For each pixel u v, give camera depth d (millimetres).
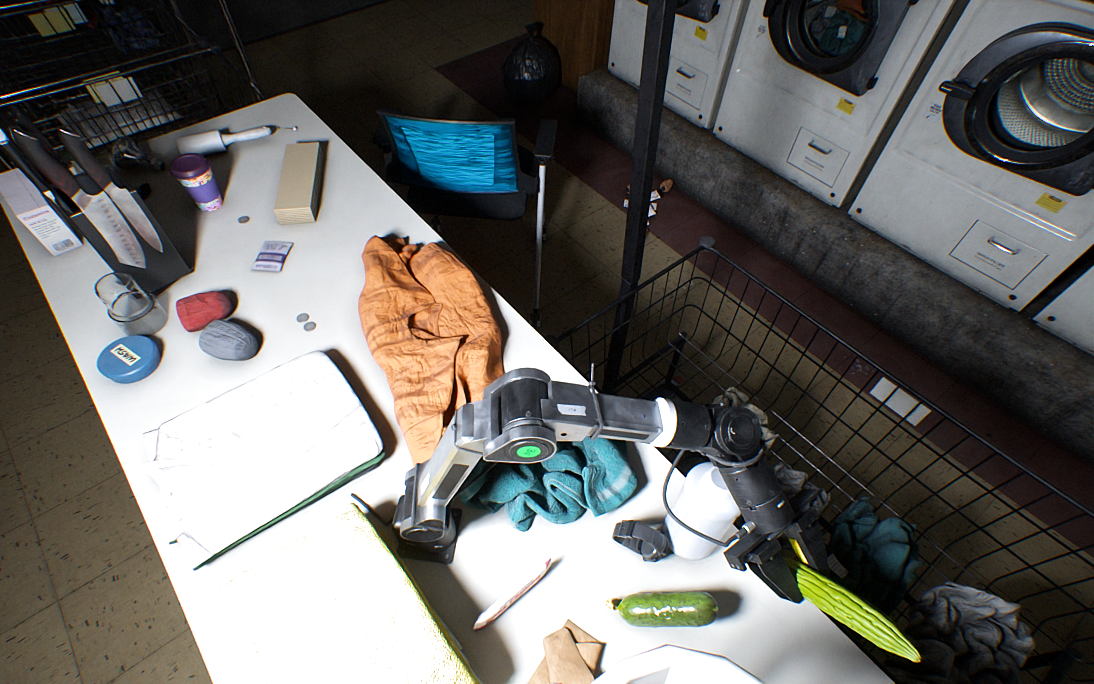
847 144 2217
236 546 951
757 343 2290
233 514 932
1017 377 2038
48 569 1776
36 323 2322
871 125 2125
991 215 1967
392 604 784
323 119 3163
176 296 1266
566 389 667
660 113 1133
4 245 2570
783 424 2077
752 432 704
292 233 1385
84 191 1056
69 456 1989
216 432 1022
